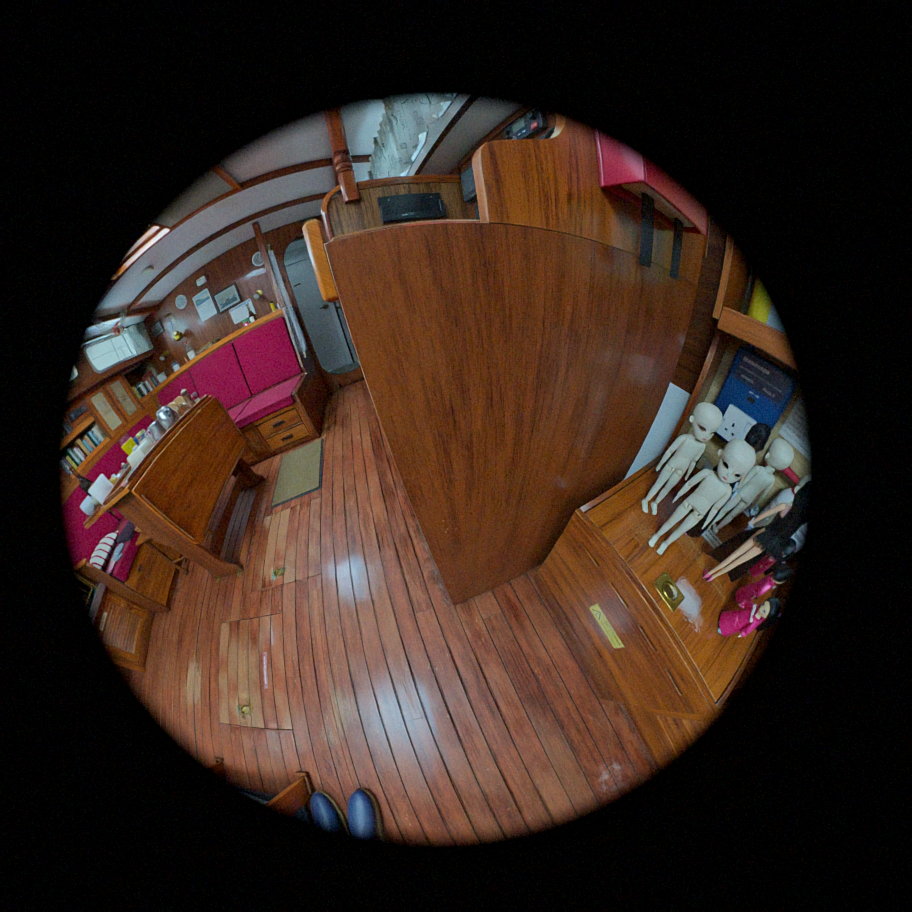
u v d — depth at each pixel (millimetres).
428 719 461
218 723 345
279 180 526
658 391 323
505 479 315
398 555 914
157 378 1346
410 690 536
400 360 164
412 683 553
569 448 324
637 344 226
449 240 112
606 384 258
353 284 117
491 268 133
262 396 1545
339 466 1404
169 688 374
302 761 321
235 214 636
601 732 312
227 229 726
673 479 317
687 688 142
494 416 233
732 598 185
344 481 1294
